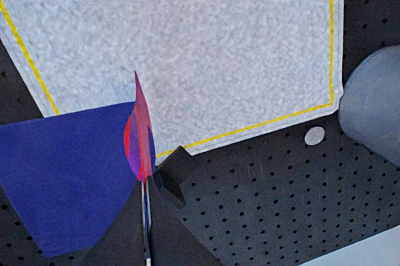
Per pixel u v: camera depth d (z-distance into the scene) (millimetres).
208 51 477
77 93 457
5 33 395
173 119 519
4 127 457
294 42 505
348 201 758
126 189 569
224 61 491
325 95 571
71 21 408
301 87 552
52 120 466
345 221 796
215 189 625
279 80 533
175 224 128
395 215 845
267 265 804
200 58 479
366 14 517
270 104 553
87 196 553
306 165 658
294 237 773
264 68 515
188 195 615
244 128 565
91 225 590
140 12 424
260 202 678
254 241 740
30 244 578
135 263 100
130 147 177
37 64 423
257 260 782
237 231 706
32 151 486
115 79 462
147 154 250
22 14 390
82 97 462
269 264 804
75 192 544
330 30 511
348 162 687
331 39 519
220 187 626
